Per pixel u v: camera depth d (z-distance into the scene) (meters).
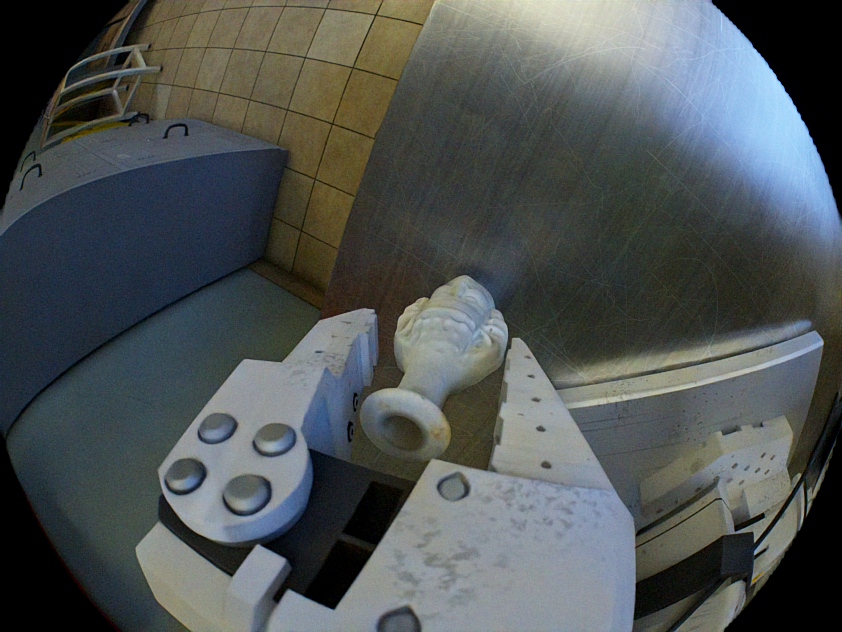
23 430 0.347
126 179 0.557
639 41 0.079
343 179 1.087
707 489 0.098
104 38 0.657
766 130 0.069
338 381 0.074
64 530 0.285
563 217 0.119
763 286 0.097
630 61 0.084
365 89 0.933
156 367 0.744
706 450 0.115
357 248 0.151
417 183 0.131
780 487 0.085
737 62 0.059
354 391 0.094
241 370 0.059
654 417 0.124
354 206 0.143
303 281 1.303
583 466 0.053
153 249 0.753
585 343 0.136
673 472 0.125
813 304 0.084
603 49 0.086
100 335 0.666
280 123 1.060
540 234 0.125
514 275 0.135
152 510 0.482
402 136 0.124
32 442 0.358
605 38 0.084
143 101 1.182
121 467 0.507
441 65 0.107
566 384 0.147
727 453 0.103
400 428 0.089
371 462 0.211
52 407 0.473
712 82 0.073
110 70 0.951
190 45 0.985
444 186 0.128
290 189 1.161
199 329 0.912
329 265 1.244
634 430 0.130
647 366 0.131
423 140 0.123
